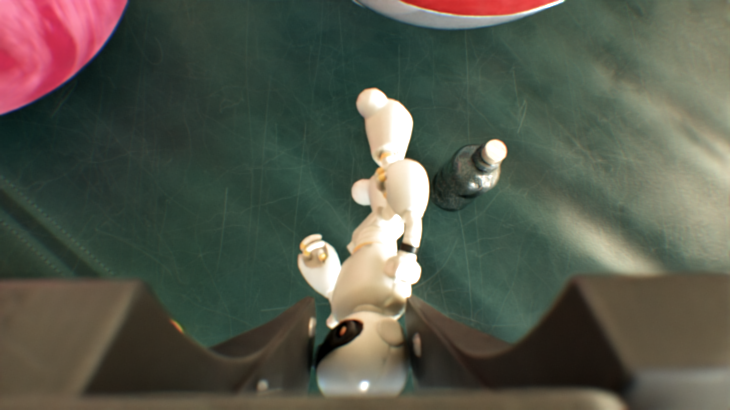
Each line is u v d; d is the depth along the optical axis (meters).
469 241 0.395
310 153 0.397
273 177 0.384
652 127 0.458
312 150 0.398
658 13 0.503
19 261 0.334
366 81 0.424
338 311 0.158
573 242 0.409
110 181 0.361
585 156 0.438
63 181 0.355
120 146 0.369
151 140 0.376
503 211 0.407
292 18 0.430
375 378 0.127
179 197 0.367
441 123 0.425
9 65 0.242
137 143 0.372
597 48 0.477
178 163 0.374
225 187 0.376
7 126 0.359
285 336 0.100
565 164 0.432
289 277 0.363
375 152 0.198
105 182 0.360
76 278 0.338
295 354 0.113
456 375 0.083
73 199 0.352
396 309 0.153
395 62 0.434
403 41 0.442
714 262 0.429
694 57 0.495
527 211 0.410
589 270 0.404
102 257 0.345
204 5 0.417
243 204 0.374
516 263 0.396
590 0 0.491
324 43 0.428
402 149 0.199
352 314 0.143
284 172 0.387
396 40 0.441
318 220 0.380
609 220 0.426
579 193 0.428
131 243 0.351
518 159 0.428
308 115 0.405
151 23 0.403
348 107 0.413
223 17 0.417
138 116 0.380
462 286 0.385
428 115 0.425
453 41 0.452
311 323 0.136
